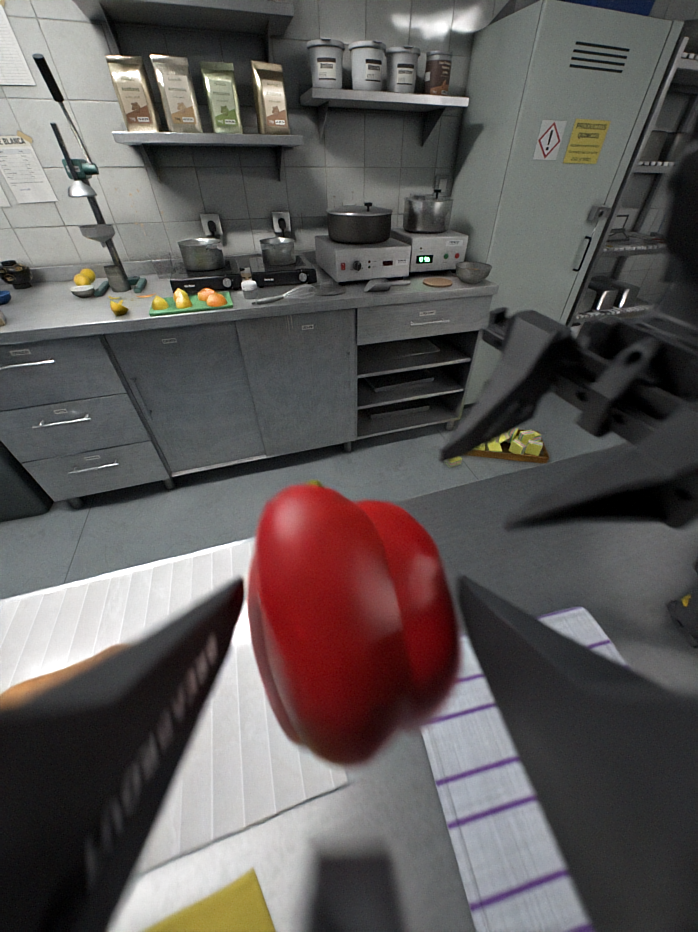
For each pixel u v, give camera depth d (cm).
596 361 16.3
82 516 166.4
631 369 14.7
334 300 139.6
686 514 14.4
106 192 147.8
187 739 8.3
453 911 25.6
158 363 137.8
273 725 34.1
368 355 189.8
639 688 6.3
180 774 31.2
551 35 125.2
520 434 201.5
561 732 6.9
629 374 14.8
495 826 28.8
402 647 9.9
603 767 5.9
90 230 130.0
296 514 10.6
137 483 167.9
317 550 9.9
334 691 9.0
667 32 135.5
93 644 39.6
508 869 27.0
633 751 5.3
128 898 25.9
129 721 6.5
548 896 26.0
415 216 161.8
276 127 138.4
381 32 143.2
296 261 164.3
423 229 163.6
